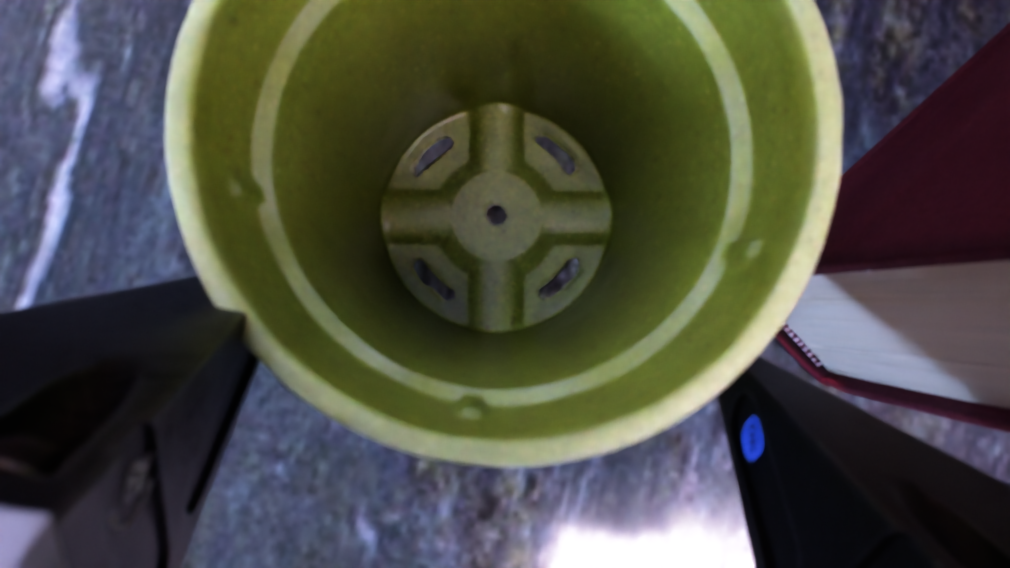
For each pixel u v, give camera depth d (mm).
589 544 170
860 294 132
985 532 74
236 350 87
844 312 142
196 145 92
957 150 128
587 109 162
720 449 174
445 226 173
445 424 92
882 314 130
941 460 90
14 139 174
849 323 144
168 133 90
